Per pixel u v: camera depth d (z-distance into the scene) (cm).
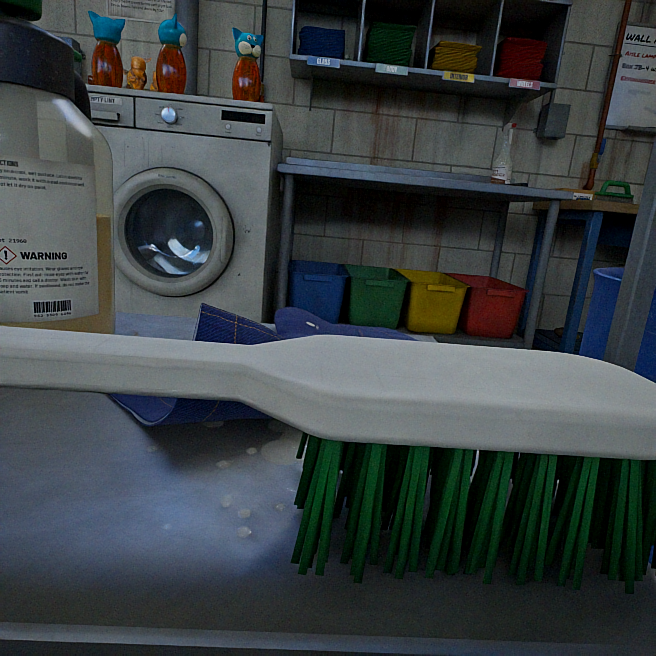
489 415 15.7
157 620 14.7
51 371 17.4
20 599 15.0
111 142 167.8
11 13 34.1
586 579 18.2
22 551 17.0
